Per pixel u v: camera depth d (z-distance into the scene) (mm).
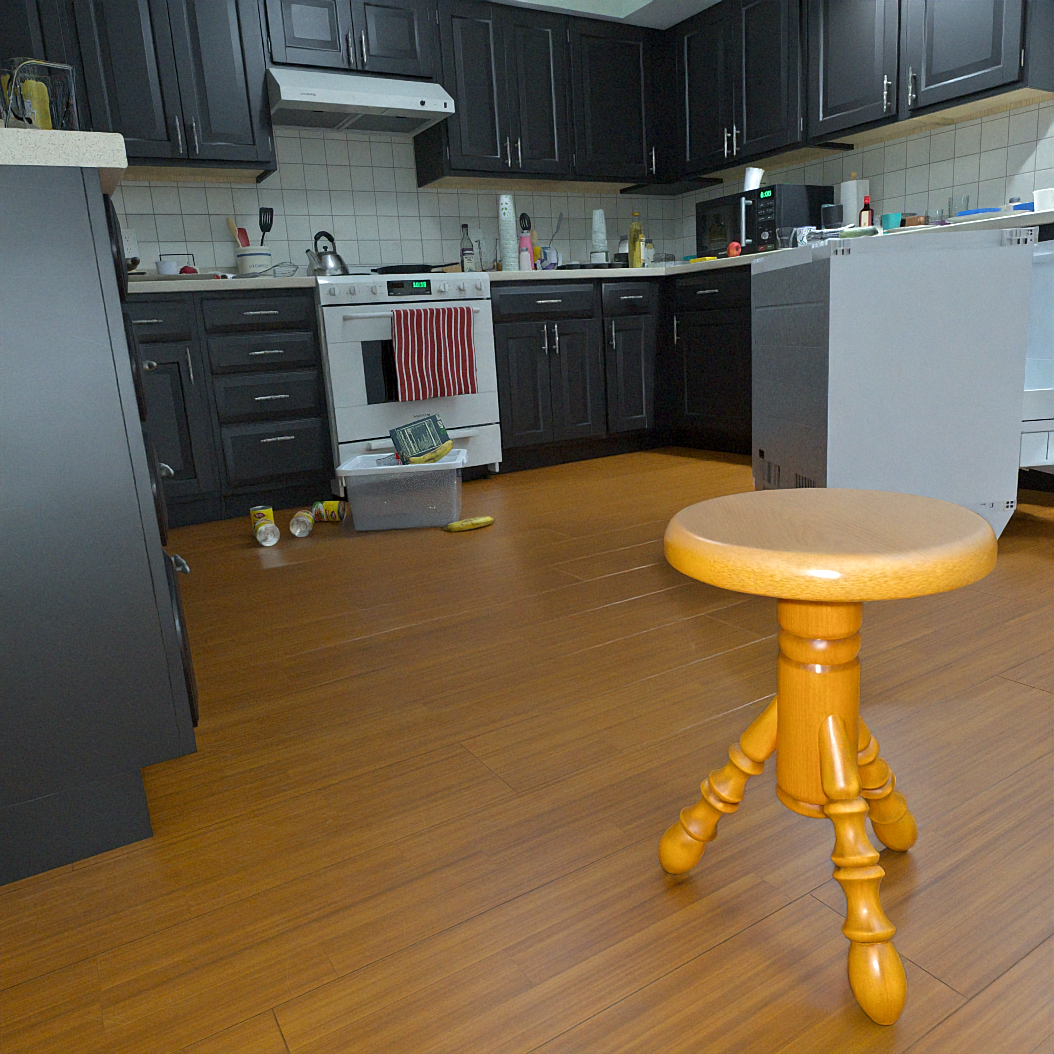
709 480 3405
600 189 4544
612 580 2156
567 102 4019
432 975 858
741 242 3763
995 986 793
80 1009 841
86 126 3015
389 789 1223
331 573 2403
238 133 3268
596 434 4047
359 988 847
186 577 2466
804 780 852
